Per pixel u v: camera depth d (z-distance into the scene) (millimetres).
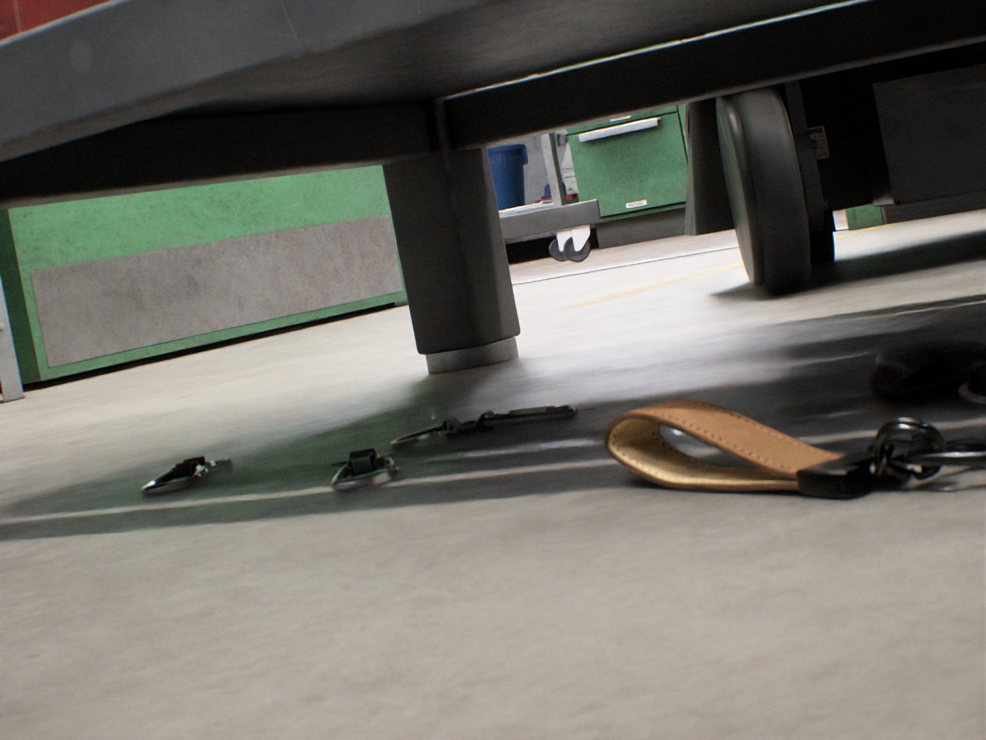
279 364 1939
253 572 551
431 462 756
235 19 583
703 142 1612
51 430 1514
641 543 478
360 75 1024
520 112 1248
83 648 473
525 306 2261
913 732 272
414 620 432
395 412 1041
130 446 1163
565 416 813
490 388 1085
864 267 1679
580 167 5806
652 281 2305
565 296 2346
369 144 1216
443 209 1284
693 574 425
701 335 1195
